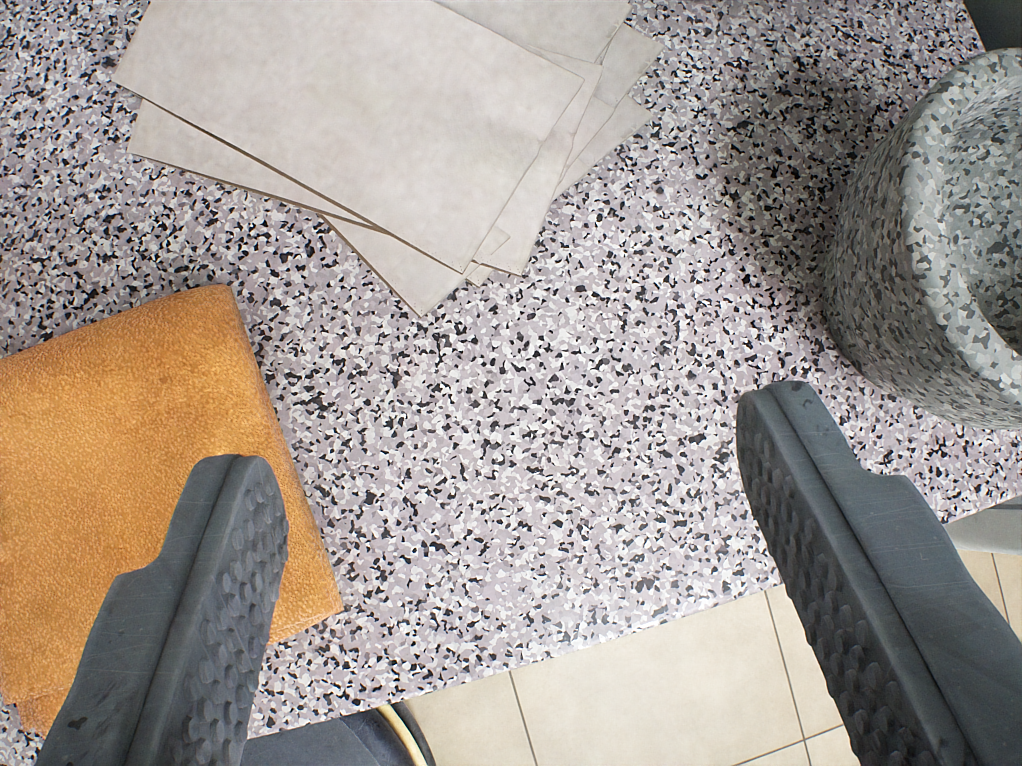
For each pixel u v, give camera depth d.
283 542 0.126
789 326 0.364
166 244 0.348
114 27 0.362
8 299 0.339
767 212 0.371
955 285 0.246
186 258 0.348
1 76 0.354
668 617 0.341
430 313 0.352
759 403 0.115
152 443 0.320
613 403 0.352
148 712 0.079
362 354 0.348
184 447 0.319
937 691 0.071
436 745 1.116
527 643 0.335
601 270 0.361
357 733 0.873
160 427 0.319
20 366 0.310
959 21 0.397
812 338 0.364
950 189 0.326
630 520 0.346
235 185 0.351
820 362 0.362
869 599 0.082
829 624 0.091
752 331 0.362
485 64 0.340
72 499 0.315
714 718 1.149
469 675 0.331
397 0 0.340
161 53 0.348
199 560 0.099
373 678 0.328
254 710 0.322
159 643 0.086
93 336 0.317
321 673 0.327
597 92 0.357
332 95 0.344
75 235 0.346
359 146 0.344
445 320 0.352
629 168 0.369
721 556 0.346
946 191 0.326
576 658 1.149
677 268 0.364
